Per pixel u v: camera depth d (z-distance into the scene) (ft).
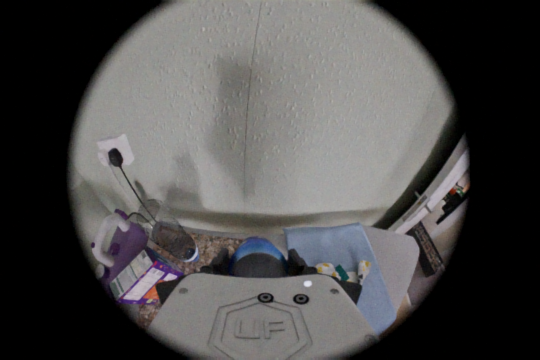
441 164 1.133
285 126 0.808
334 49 0.473
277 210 1.365
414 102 0.589
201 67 0.524
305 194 1.229
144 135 0.723
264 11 0.335
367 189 1.278
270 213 1.394
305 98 0.692
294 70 0.582
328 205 1.385
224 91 0.641
